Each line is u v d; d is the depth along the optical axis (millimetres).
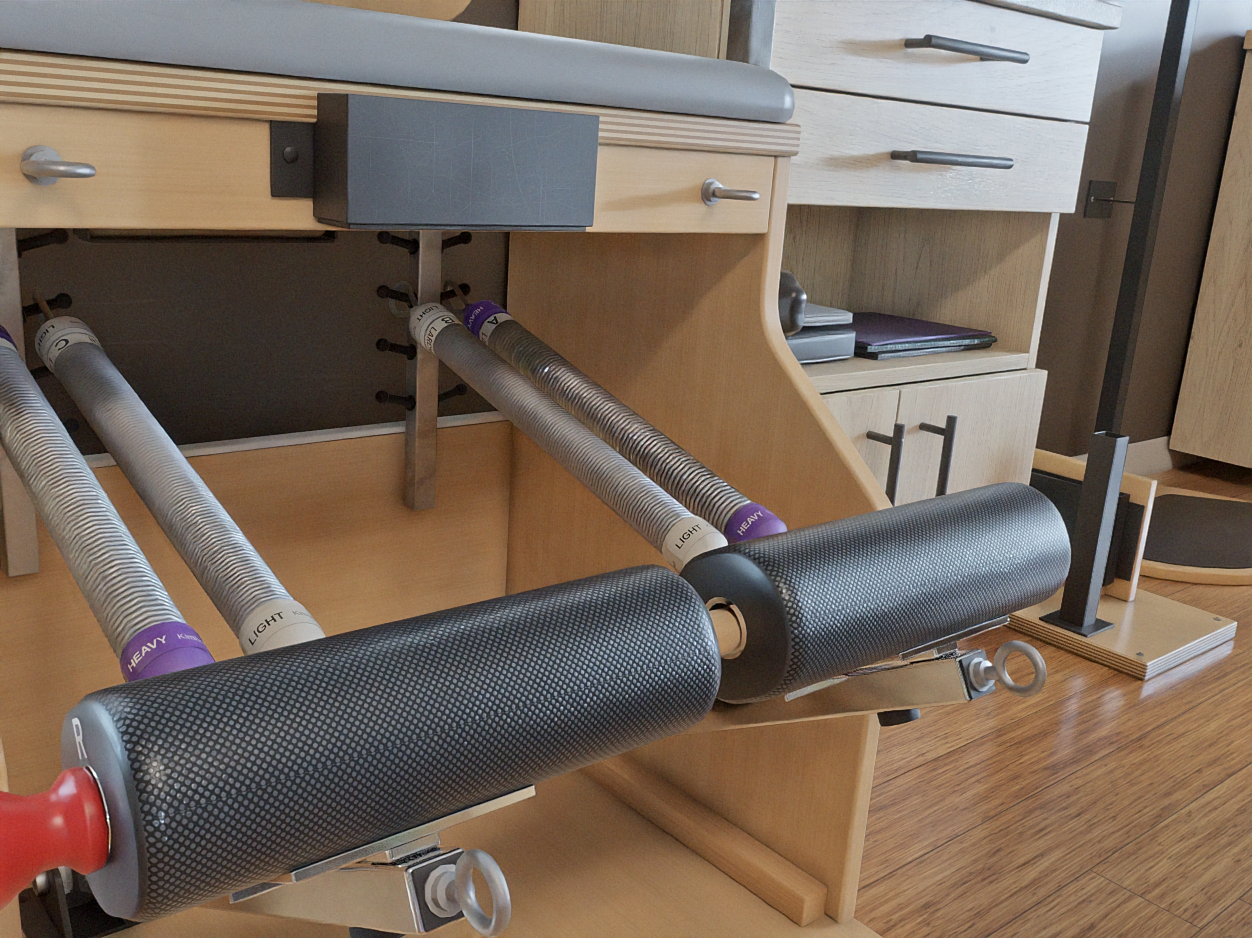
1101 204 2088
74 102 530
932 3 1156
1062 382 2163
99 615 556
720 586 562
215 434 1142
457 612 455
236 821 367
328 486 1011
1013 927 957
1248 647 1575
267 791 374
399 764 403
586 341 1021
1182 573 1807
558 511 1084
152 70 547
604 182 740
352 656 413
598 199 740
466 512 1113
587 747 463
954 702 629
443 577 1114
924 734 1271
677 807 970
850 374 1249
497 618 453
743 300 873
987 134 1267
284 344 1165
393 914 425
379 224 608
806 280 1604
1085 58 1352
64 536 595
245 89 577
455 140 621
